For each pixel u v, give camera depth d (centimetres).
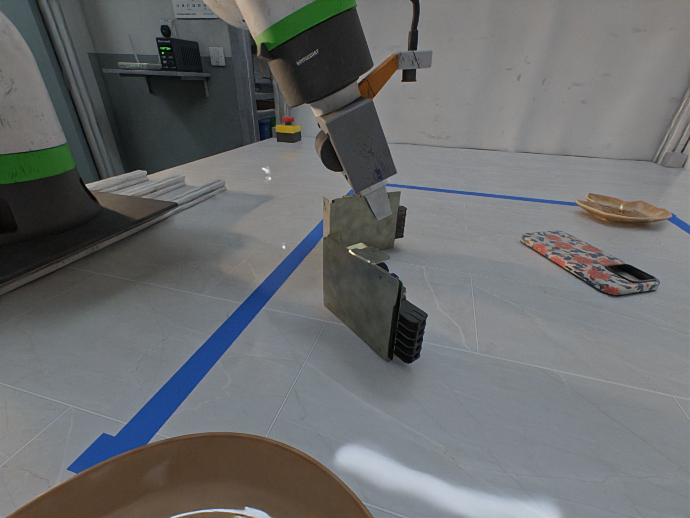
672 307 35.1
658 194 71.5
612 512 18.2
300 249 44.4
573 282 38.9
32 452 20.1
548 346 29.3
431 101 111.9
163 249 43.3
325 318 31.8
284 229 50.1
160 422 21.9
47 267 37.2
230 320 31.1
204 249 43.6
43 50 187.3
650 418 23.3
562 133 105.8
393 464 20.0
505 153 108.8
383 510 17.8
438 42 103.9
